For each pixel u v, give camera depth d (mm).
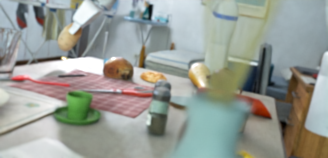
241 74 193
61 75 891
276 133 723
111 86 891
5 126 504
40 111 595
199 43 4569
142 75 1062
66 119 562
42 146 441
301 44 4177
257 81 2200
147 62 3422
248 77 2557
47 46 4665
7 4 3781
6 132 490
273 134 712
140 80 1038
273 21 4239
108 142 520
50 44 4722
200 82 1035
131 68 1016
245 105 202
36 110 597
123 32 4890
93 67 1119
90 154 468
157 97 572
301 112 1603
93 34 5045
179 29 4627
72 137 515
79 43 3772
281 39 4240
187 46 4627
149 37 4778
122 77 986
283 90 3176
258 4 4257
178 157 199
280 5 4186
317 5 4059
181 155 198
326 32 4071
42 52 4586
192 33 4579
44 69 959
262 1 4238
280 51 4264
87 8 938
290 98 2531
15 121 530
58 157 426
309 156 1617
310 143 1607
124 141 535
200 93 216
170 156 209
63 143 488
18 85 746
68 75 907
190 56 3850
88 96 619
